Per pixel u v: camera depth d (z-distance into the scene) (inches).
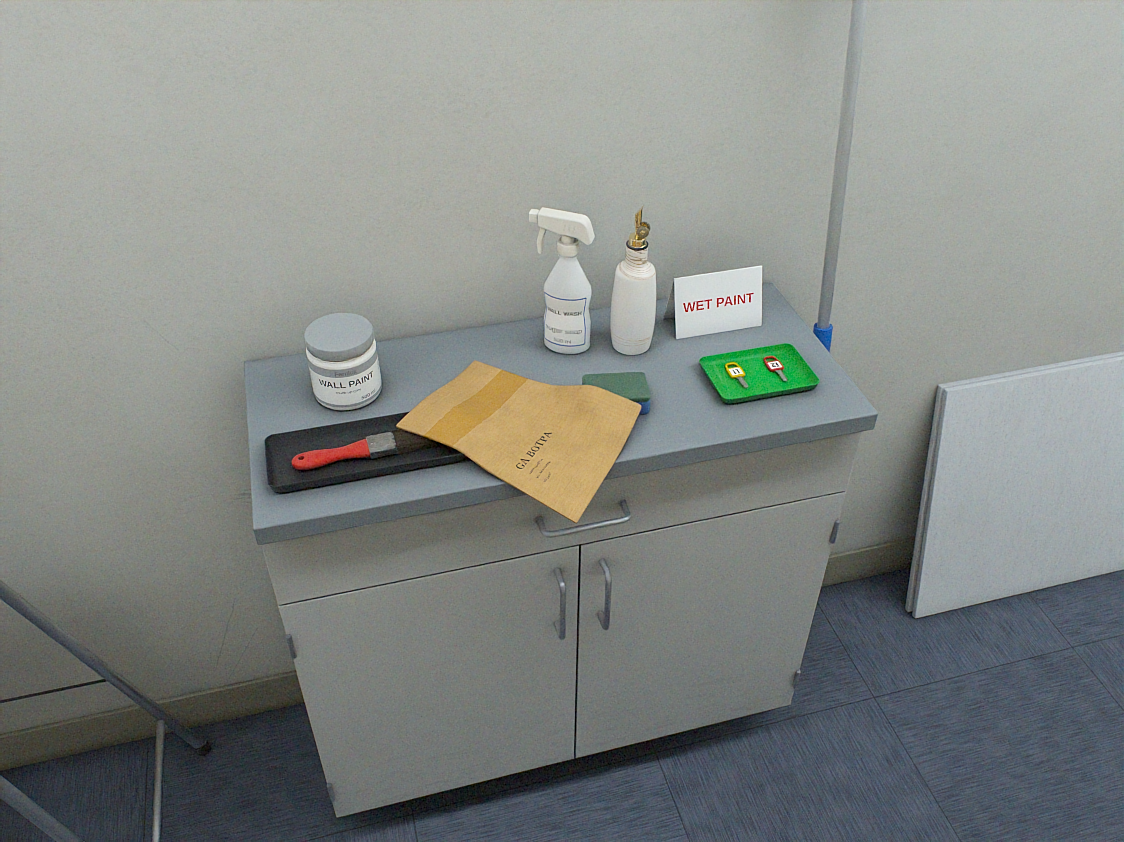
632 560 61.97
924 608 90.80
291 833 75.07
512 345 62.86
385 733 66.25
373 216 58.17
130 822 75.62
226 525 69.81
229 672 79.44
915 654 88.16
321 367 55.78
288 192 55.85
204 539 70.06
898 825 75.98
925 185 67.83
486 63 54.33
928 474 84.53
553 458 54.58
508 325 64.55
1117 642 89.36
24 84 48.74
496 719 68.74
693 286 62.48
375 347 57.11
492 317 64.92
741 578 66.25
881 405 80.70
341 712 63.56
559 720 70.96
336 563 55.11
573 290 59.15
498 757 71.80
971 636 89.72
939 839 75.16
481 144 57.19
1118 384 84.93
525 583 60.55
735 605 68.00
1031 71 64.36
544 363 61.45
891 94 62.58
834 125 62.86
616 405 56.45
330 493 52.54
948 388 80.64
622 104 58.02
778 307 66.44
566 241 57.75
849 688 85.38
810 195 65.74
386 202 57.84
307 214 56.97
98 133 51.11
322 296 60.55
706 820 76.15
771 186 64.45
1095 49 64.65
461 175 58.06
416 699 64.85
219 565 71.98
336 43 51.53
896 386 79.76
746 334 64.01
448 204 59.00
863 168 65.54
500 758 71.96
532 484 53.22
